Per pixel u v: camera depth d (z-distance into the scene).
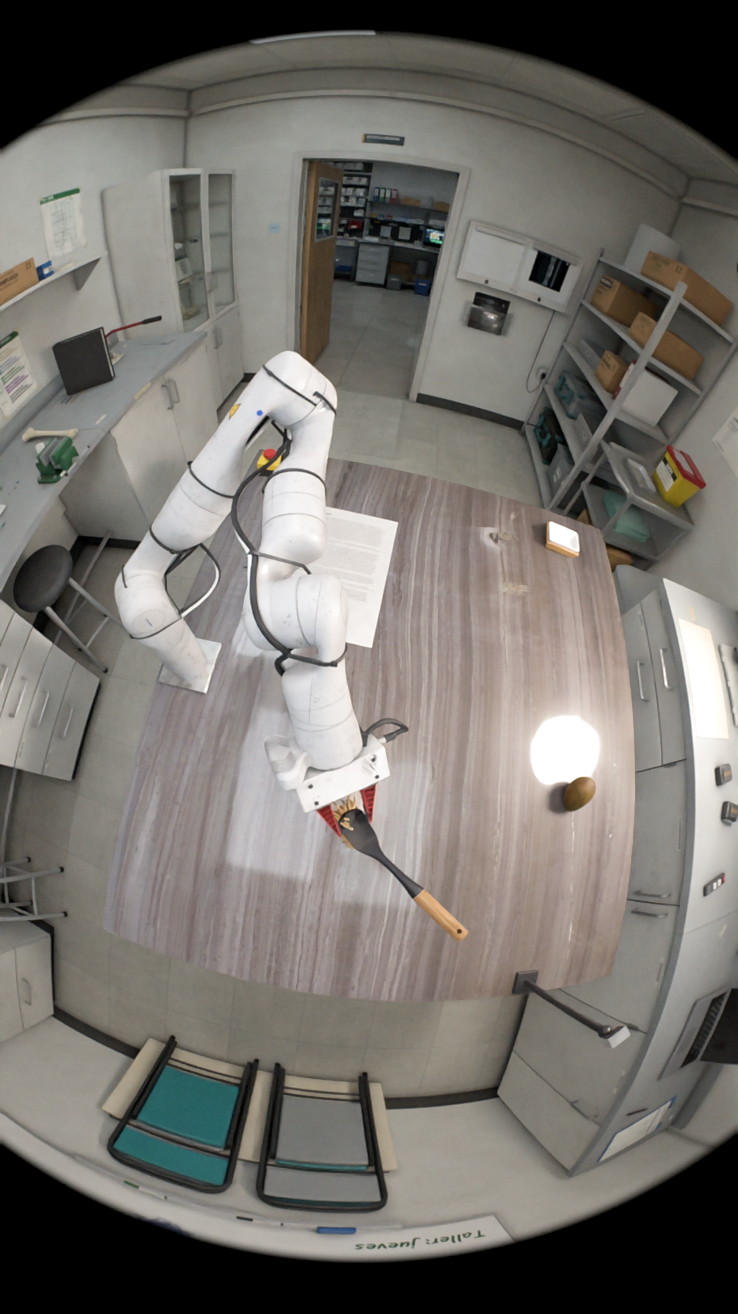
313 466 0.390
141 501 1.554
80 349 1.018
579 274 1.424
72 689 1.286
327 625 0.342
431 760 0.829
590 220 0.985
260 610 0.345
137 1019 0.938
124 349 1.414
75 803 1.348
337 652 0.365
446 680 0.912
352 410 2.653
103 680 1.608
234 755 0.788
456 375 2.503
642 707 1.096
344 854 0.727
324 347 3.184
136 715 1.566
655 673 1.057
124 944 1.114
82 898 1.164
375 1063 0.994
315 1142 0.470
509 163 0.770
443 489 1.190
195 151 0.688
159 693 0.821
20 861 1.091
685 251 0.732
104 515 1.649
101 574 1.844
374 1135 0.540
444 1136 0.564
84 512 1.629
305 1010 1.108
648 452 1.690
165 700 0.817
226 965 0.588
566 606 1.050
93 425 1.088
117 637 1.707
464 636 0.967
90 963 1.023
